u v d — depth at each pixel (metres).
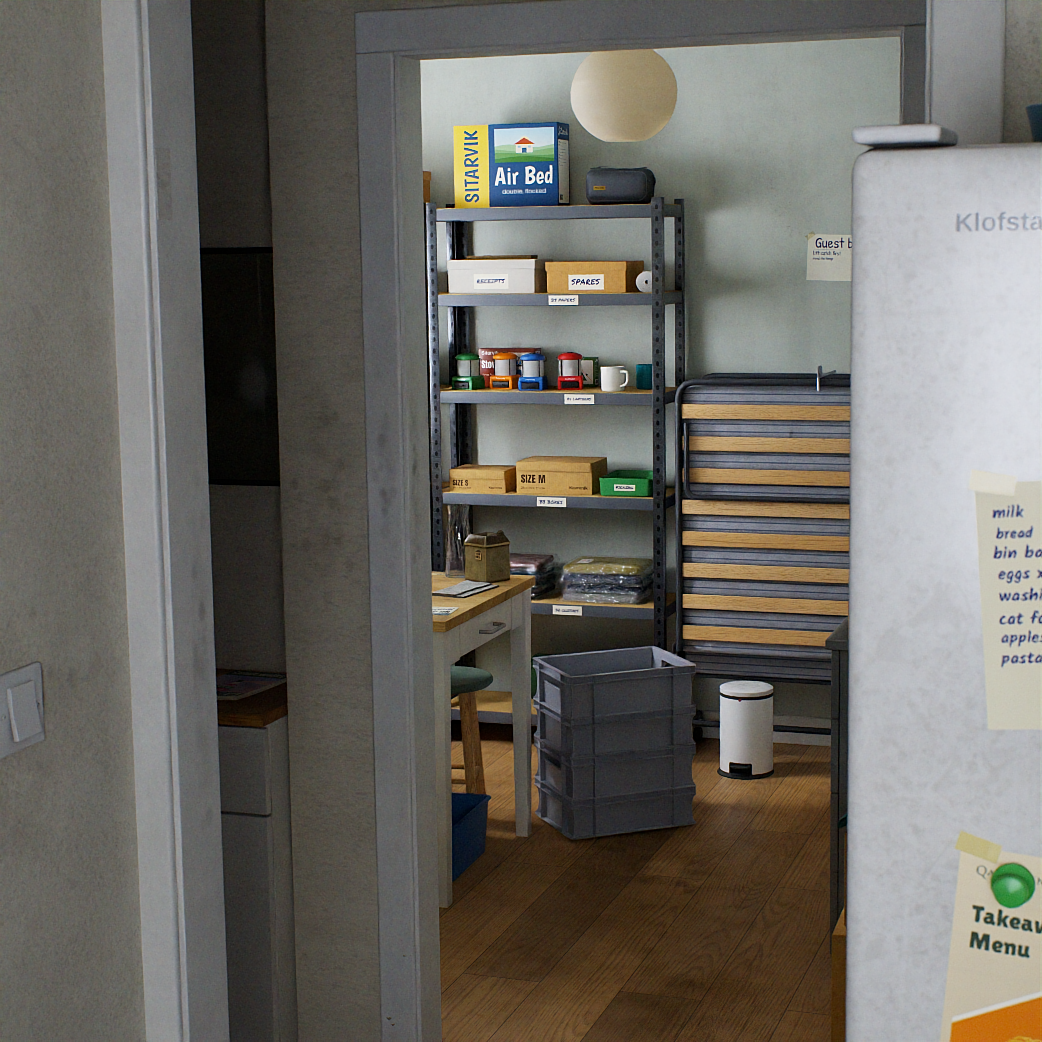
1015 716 1.333
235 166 3.740
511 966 4.585
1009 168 1.286
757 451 6.144
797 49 6.275
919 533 1.338
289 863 3.614
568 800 5.525
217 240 3.774
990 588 1.327
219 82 3.728
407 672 3.477
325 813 3.581
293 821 3.605
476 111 6.655
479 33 3.271
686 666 5.588
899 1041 1.391
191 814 2.310
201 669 2.322
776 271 6.393
